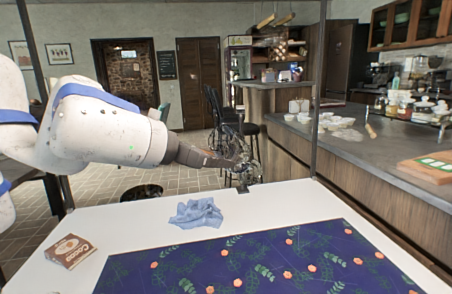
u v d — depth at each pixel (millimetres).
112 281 632
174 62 4966
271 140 2005
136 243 774
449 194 620
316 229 791
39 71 839
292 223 830
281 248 715
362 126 1377
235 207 950
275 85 1925
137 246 760
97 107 253
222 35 5004
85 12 4482
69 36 4540
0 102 316
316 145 1109
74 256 713
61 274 666
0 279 1321
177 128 5364
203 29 4910
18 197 2647
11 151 291
